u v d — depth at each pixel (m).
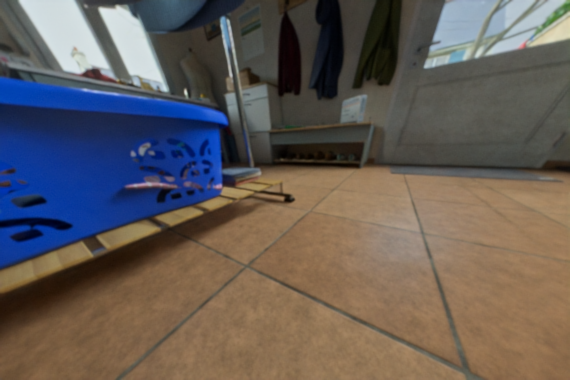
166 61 1.785
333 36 1.257
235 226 0.491
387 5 1.011
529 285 0.263
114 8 0.397
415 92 1.227
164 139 0.276
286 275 0.302
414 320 0.219
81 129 0.206
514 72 0.980
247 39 1.630
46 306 0.260
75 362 0.190
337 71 1.359
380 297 0.253
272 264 0.331
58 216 0.220
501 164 1.192
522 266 0.301
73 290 0.288
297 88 1.592
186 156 0.316
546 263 0.306
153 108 0.232
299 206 0.624
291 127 1.523
